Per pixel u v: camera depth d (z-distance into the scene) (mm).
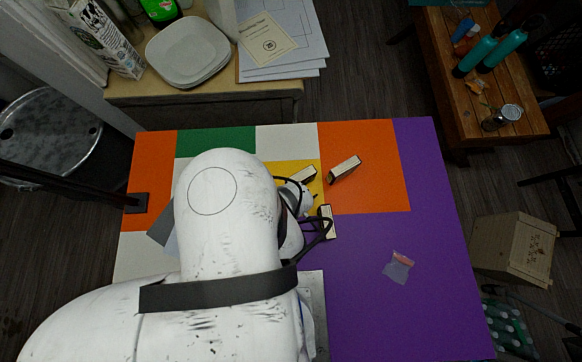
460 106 1103
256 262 118
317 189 596
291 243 248
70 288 1358
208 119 786
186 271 118
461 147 1164
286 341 111
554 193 1446
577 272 1311
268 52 654
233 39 641
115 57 573
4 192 1546
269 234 128
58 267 1395
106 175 911
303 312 435
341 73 1758
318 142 635
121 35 571
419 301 514
